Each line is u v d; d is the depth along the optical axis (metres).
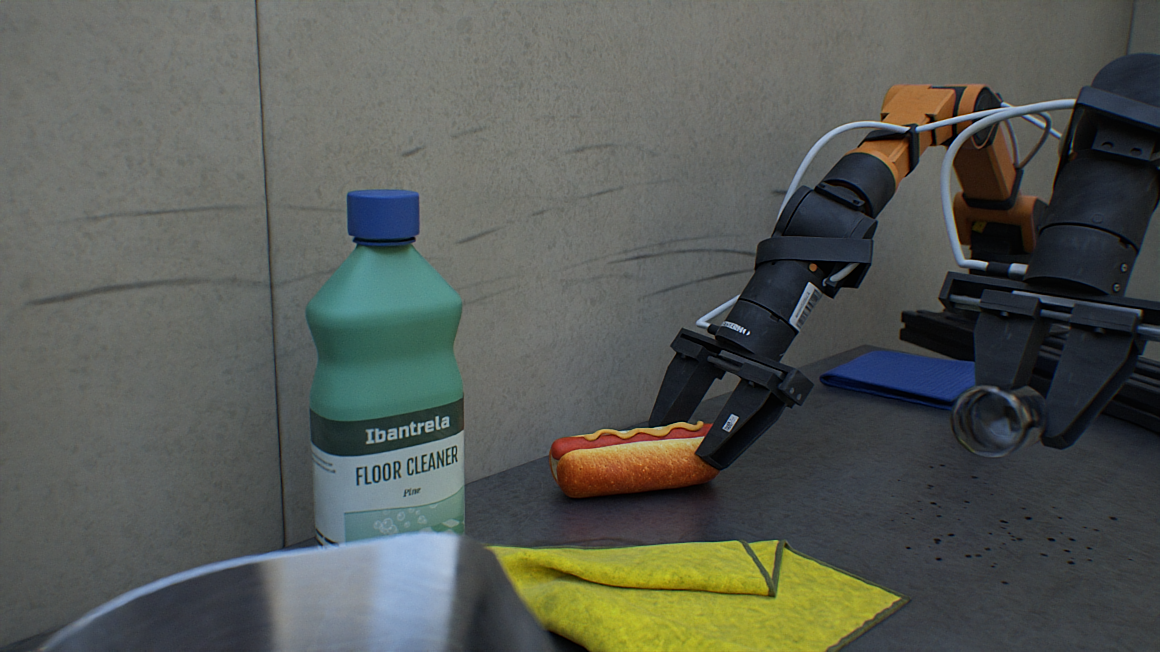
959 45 1.363
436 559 0.360
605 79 0.851
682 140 0.944
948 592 0.627
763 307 0.788
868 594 0.618
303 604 0.347
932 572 0.653
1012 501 0.773
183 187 0.594
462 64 0.734
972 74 1.411
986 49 1.432
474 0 0.732
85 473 0.581
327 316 0.556
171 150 0.585
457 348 0.778
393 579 0.358
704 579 0.611
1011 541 0.702
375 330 0.562
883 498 0.775
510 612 0.320
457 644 0.356
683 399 0.819
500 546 0.662
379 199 0.559
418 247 0.733
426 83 0.713
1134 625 0.590
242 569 0.338
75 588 0.588
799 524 0.725
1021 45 1.528
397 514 0.593
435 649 0.361
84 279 0.561
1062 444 0.574
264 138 0.631
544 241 0.830
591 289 0.884
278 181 0.640
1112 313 0.565
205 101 0.595
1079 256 0.581
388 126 0.695
